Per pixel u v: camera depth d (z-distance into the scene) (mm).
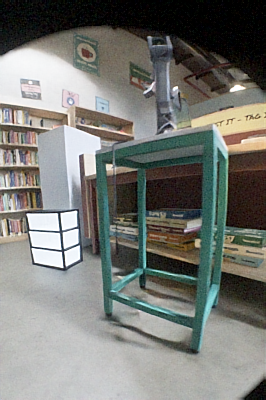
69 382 536
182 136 519
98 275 1353
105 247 795
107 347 684
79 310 935
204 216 525
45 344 703
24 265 1627
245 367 524
